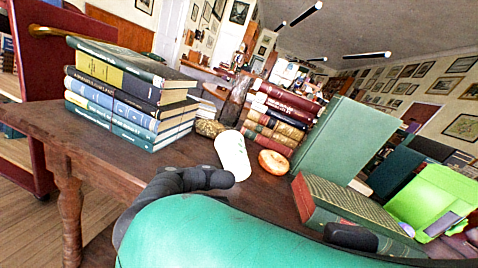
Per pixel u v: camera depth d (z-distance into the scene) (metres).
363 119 0.406
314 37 8.004
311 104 0.525
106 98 0.330
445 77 4.498
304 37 8.587
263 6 6.966
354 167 0.449
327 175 0.474
